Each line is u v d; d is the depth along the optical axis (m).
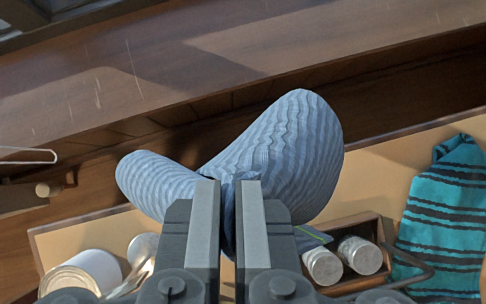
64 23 0.692
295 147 0.168
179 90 0.741
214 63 0.742
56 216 1.328
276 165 0.145
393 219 0.607
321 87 1.239
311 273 0.517
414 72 1.357
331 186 0.211
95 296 0.073
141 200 0.169
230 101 1.059
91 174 1.331
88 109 0.737
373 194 0.606
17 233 1.324
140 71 0.739
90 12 0.685
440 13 0.753
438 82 1.359
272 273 0.080
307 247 0.210
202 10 0.742
